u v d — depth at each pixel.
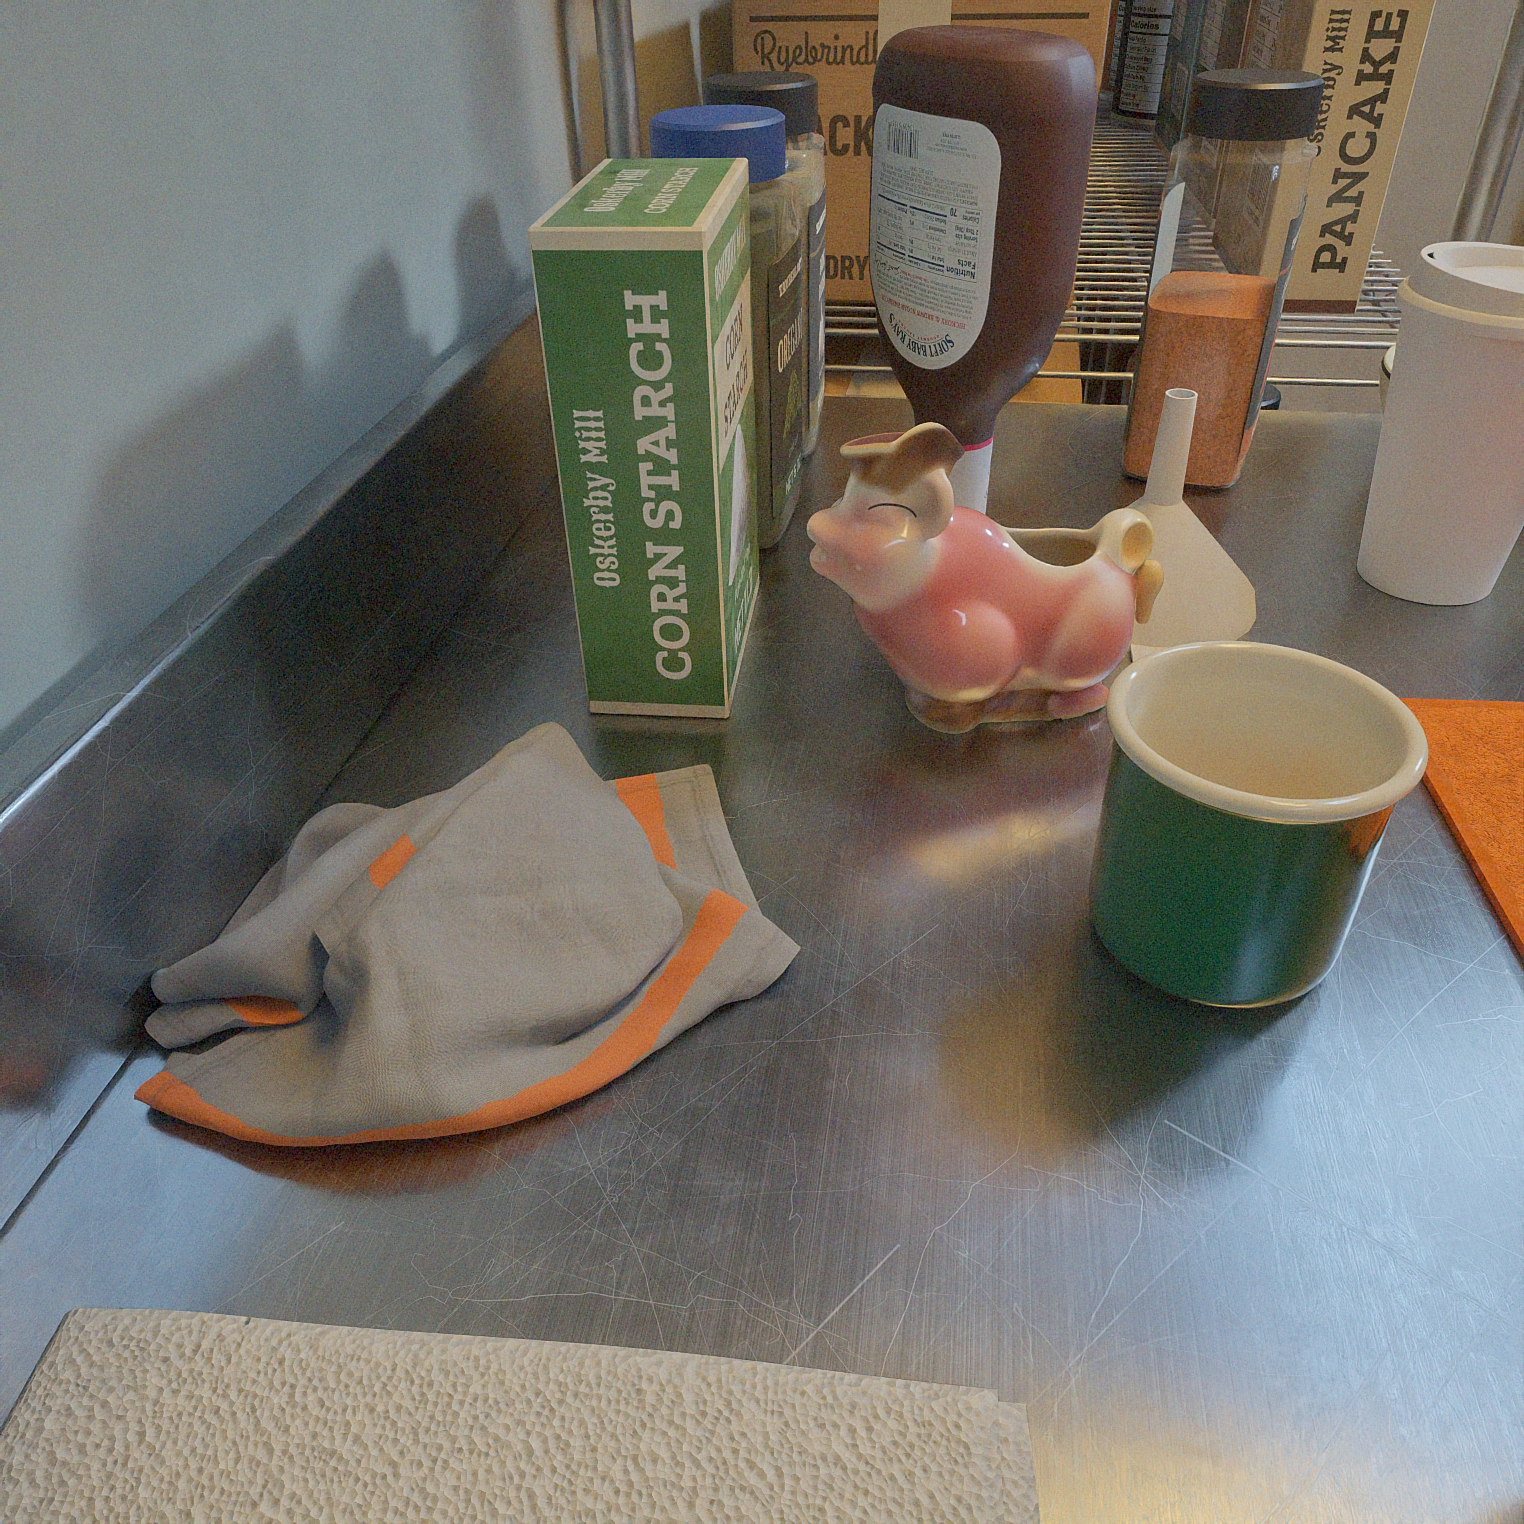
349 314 0.564
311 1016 0.392
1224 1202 0.331
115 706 0.365
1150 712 0.398
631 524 0.476
